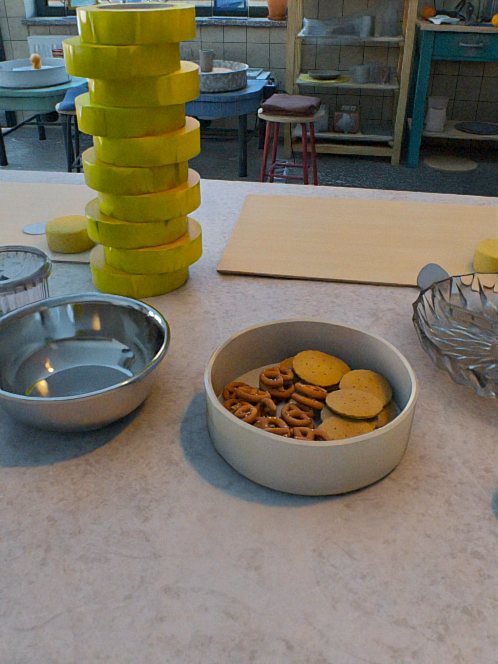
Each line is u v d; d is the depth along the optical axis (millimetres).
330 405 496
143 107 620
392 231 876
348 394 515
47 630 366
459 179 3548
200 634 365
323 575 400
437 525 435
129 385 478
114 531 431
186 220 727
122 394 490
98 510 447
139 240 683
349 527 434
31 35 4193
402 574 401
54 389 569
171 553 415
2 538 424
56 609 378
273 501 455
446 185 3455
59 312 592
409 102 3935
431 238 855
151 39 577
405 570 403
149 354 579
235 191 1029
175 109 646
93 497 458
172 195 669
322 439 461
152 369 495
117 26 568
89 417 486
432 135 3650
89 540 424
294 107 2836
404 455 496
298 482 448
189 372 593
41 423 486
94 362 602
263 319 677
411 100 3927
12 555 412
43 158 3898
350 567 406
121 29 569
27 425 502
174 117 649
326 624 371
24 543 421
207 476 477
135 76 590
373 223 901
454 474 478
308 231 874
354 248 826
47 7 4238
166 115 638
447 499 456
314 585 394
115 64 581
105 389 467
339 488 452
